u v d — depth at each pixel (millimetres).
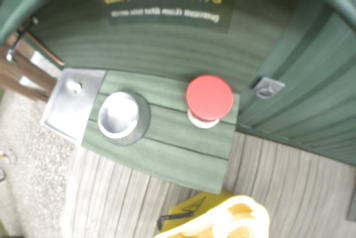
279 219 684
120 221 847
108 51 422
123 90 520
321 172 689
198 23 241
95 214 876
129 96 460
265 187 779
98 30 319
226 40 260
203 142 436
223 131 435
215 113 302
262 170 814
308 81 259
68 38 364
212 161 417
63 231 849
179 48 338
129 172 933
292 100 378
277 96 386
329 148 567
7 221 910
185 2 198
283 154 811
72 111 571
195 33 272
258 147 858
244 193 796
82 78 612
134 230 819
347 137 323
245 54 277
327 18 77
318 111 339
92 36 349
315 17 101
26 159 1104
